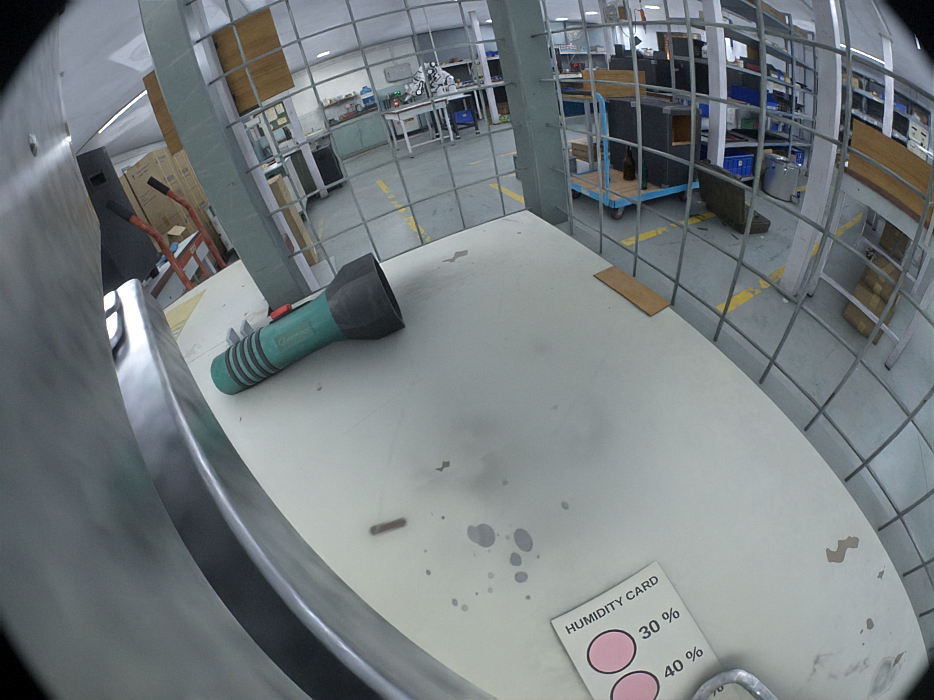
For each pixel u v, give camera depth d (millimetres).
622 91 2021
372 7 2397
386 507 161
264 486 179
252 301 351
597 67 6178
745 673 64
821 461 117
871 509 103
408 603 126
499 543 140
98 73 557
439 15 3645
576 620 109
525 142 319
